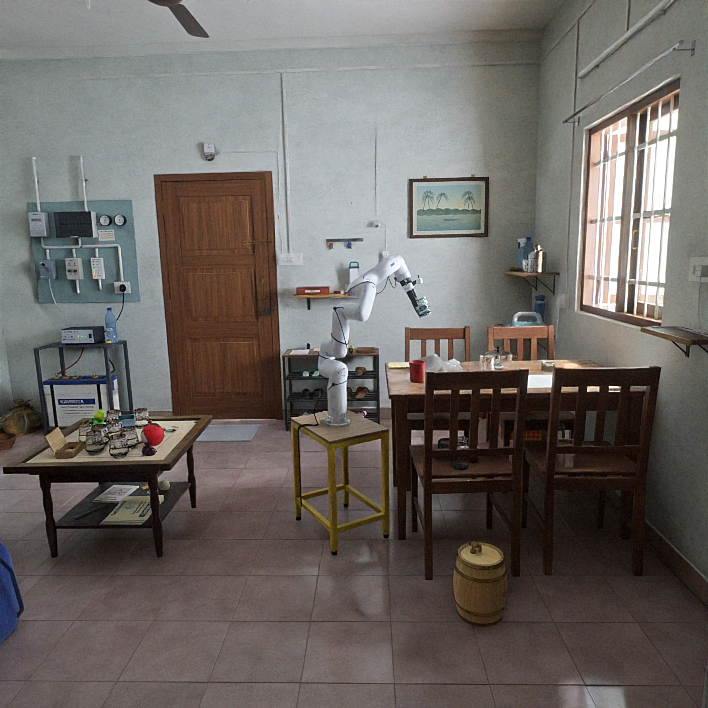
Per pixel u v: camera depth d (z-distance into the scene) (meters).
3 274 4.577
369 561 2.518
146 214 4.447
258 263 4.488
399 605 2.198
